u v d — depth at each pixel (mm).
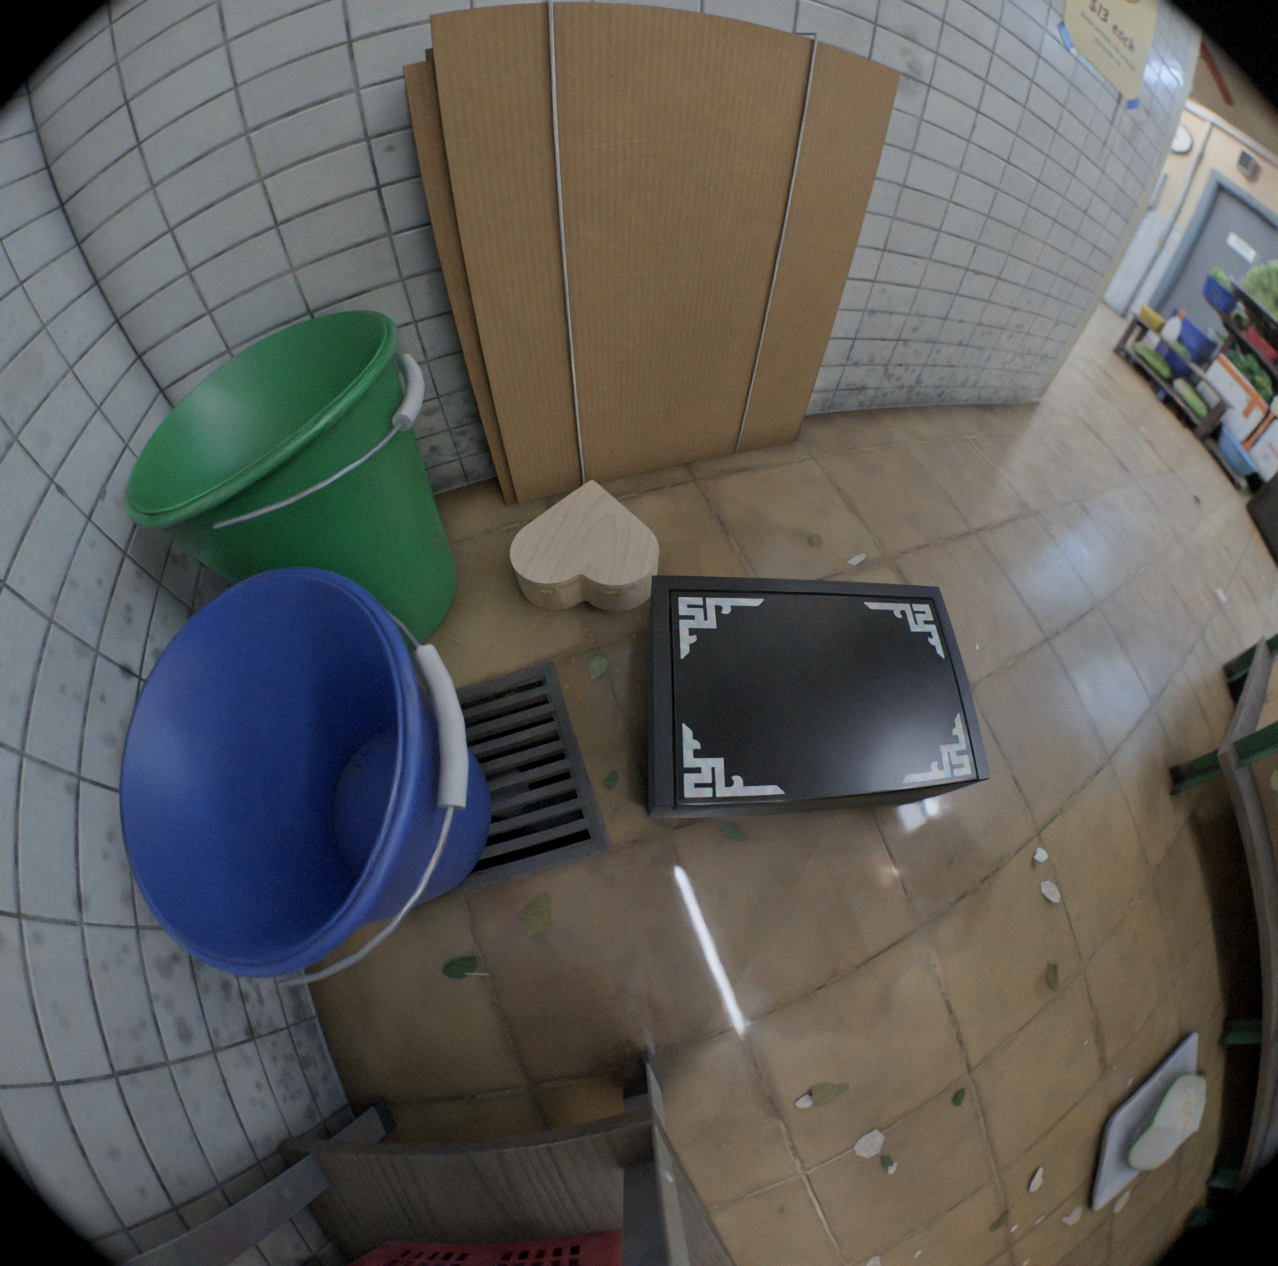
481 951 340
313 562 294
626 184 278
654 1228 105
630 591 476
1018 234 407
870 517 588
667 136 245
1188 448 970
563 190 269
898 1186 198
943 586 537
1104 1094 189
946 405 760
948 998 307
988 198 355
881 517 590
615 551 480
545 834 394
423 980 321
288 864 285
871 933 348
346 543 306
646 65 183
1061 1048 247
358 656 316
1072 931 319
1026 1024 275
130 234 140
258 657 276
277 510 239
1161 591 565
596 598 491
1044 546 588
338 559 310
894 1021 302
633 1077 287
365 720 400
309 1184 113
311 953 144
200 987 180
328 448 243
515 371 413
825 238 363
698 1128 260
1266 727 227
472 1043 296
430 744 240
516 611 505
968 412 759
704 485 603
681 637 380
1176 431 1025
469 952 338
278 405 352
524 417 466
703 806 318
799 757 333
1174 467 842
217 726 258
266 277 263
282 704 315
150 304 207
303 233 247
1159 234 1381
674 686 360
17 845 83
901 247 434
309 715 345
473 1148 171
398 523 350
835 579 535
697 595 400
